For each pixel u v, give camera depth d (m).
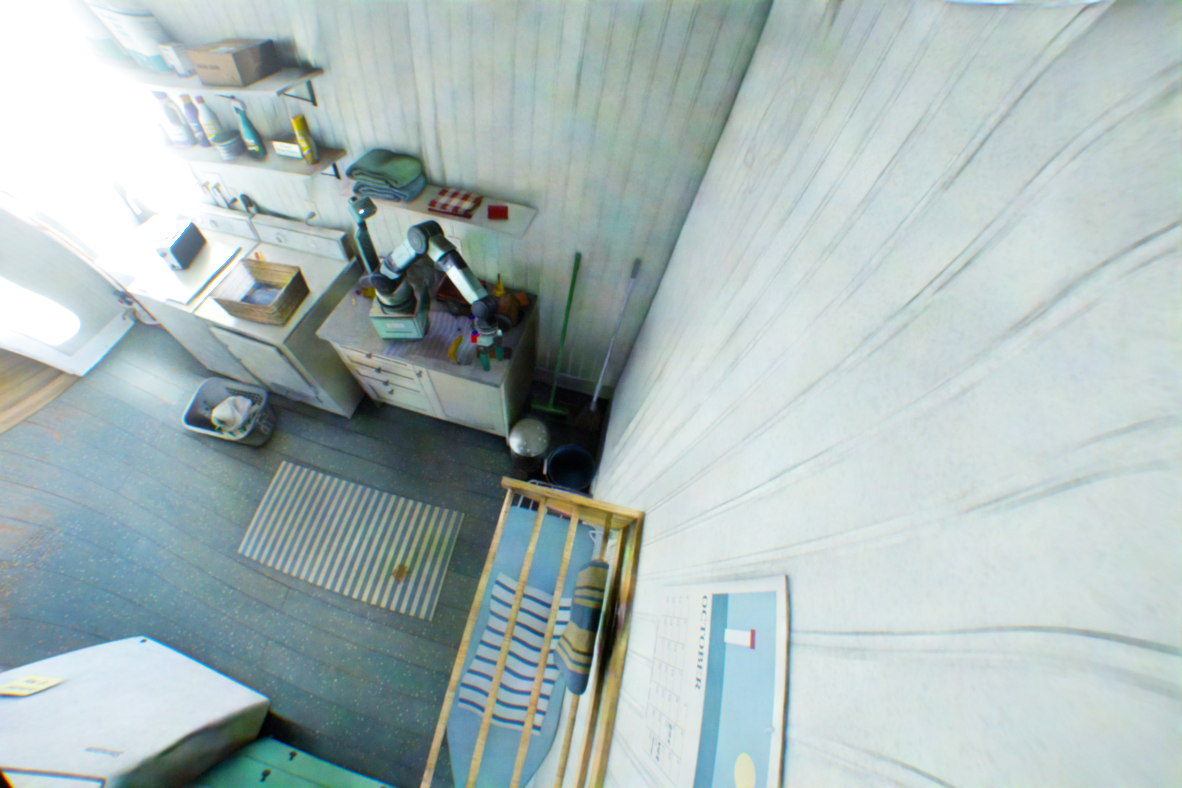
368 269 1.442
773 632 0.314
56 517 1.509
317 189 1.670
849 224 0.375
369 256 1.435
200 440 2.000
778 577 0.337
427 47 1.089
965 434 0.196
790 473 0.381
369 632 1.692
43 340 1.746
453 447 2.364
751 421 0.504
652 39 0.987
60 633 1.280
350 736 1.383
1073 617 0.109
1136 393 0.108
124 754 0.798
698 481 0.639
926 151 0.267
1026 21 0.171
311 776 1.104
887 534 0.235
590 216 1.561
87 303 1.927
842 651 0.235
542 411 2.589
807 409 0.381
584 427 2.550
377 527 1.994
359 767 1.309
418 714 1.524
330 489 2.050
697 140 1.216
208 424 2.008
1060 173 0.148
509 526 1.369
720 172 1.058
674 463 0.806
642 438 1.229
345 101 1.277
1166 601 0.092
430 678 1.634
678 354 1.036
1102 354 0.122
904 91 0.300
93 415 1.856
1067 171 0.145
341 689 1.501
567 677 0.726
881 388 0.282
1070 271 0.141
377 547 1.935
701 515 0.584
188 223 1.629
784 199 0.564
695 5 0.887
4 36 1.264
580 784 0.685
